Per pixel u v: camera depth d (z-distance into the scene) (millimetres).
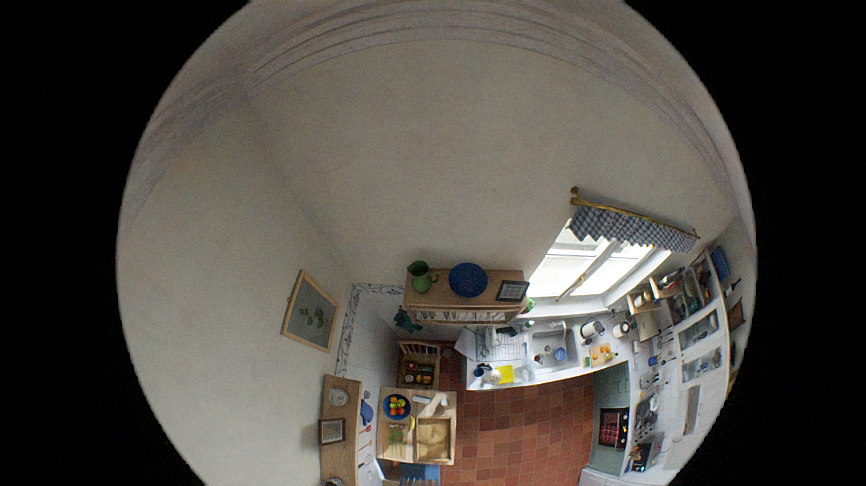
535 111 375
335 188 619
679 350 765
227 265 347
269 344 495
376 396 1518
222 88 117
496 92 352
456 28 209
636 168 413
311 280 767
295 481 305
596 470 959
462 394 2172
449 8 139
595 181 514
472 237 820
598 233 608
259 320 466
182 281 183
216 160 245
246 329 402
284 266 613
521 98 353
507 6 115
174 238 154
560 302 1663
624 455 691
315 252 823
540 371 1498
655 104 177
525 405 2013
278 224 568
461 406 2083
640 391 1111
